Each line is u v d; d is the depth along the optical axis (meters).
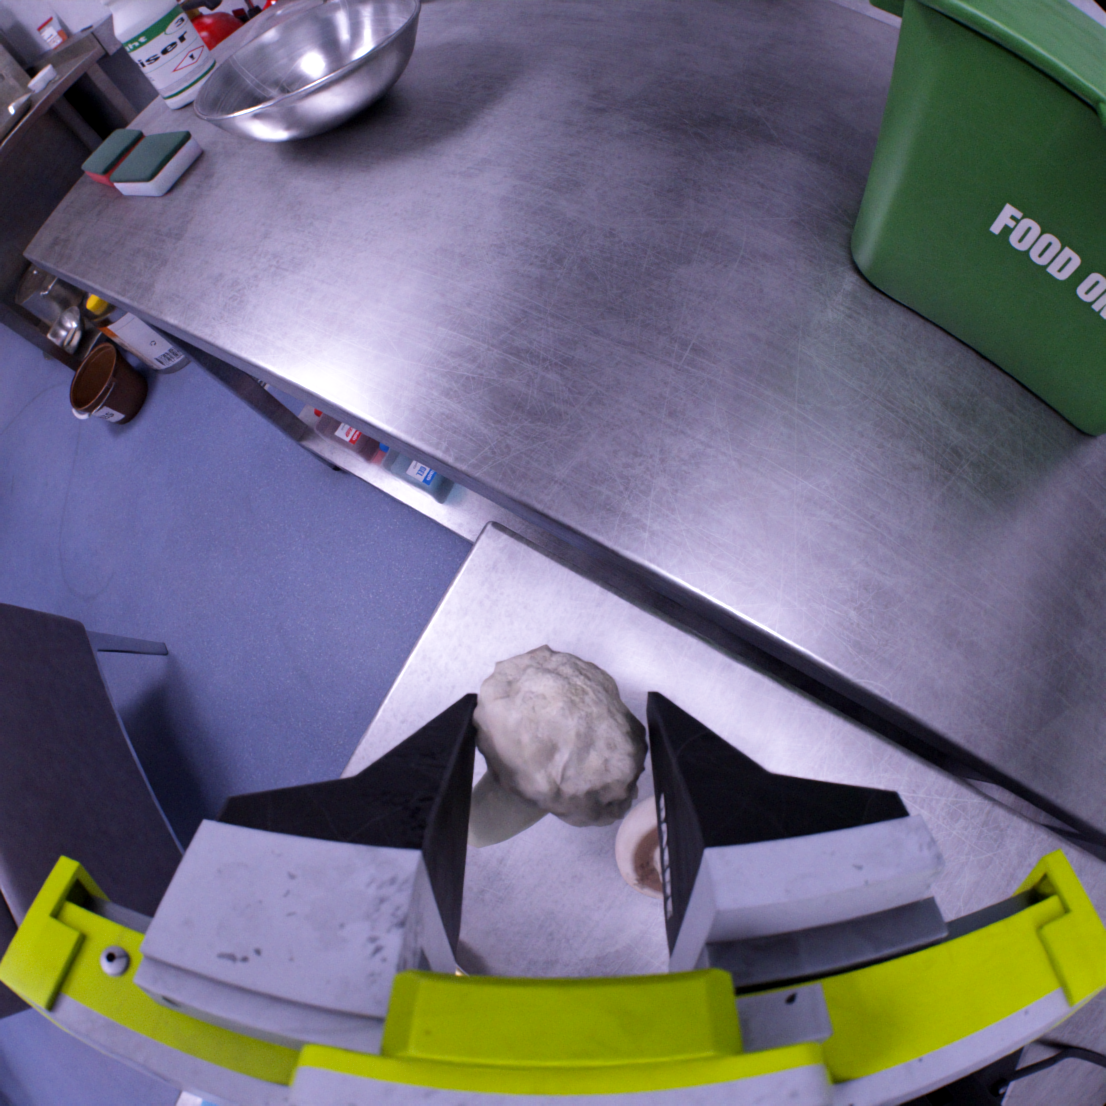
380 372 0.304
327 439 1.037
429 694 0.253
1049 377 0.228
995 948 0.055
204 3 0.563
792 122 0.313
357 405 0.302
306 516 1.291
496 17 0.386
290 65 0.364
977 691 0.228
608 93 0.337
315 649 1.223
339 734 1.178
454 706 0.130
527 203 0.318
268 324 0.325
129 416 1.435
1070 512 0.236
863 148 0.302
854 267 0.282
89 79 0.788
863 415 0.264
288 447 1.338
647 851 0.203
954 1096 0.125
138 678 1.275
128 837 0.763
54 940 0.055
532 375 0.291
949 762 0.852
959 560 0.243
